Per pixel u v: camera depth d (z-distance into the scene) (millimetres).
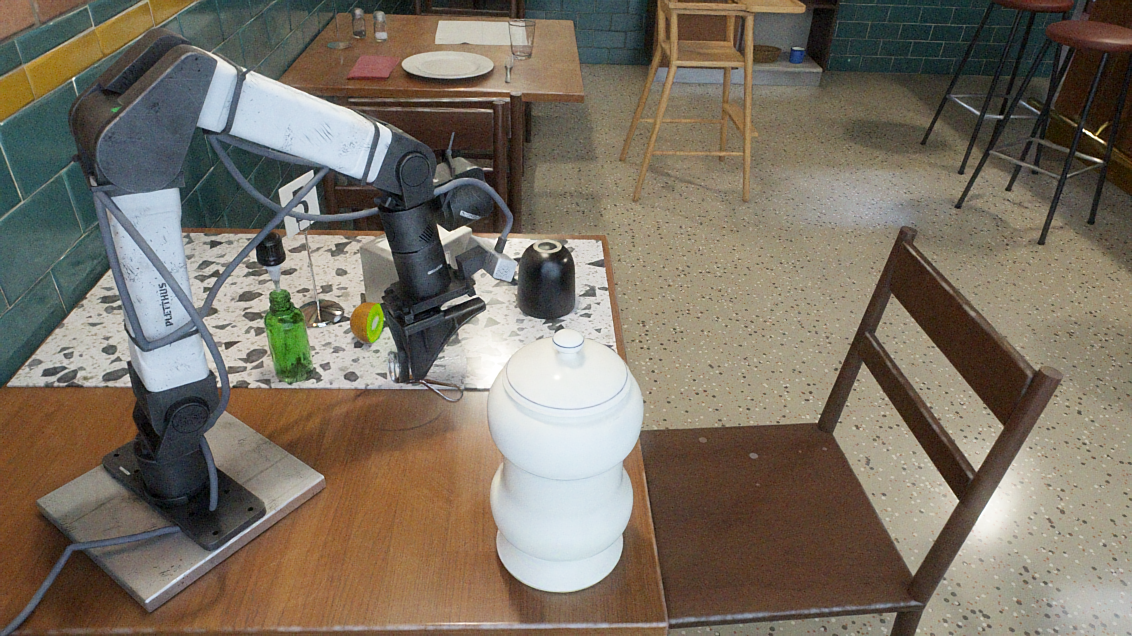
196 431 768
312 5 2371
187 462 789
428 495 865
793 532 1224
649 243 2984
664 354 2392
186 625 720
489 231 2016
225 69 642
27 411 951
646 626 743
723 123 3562
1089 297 2785
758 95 4554
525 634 741
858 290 2758
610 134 3929
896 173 3662
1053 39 2905
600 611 751
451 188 824
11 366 1014
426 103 1667
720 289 2725
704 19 4440
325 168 805
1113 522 1896
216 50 1661
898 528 1851
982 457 2068
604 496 722
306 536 811
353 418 965
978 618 1653
